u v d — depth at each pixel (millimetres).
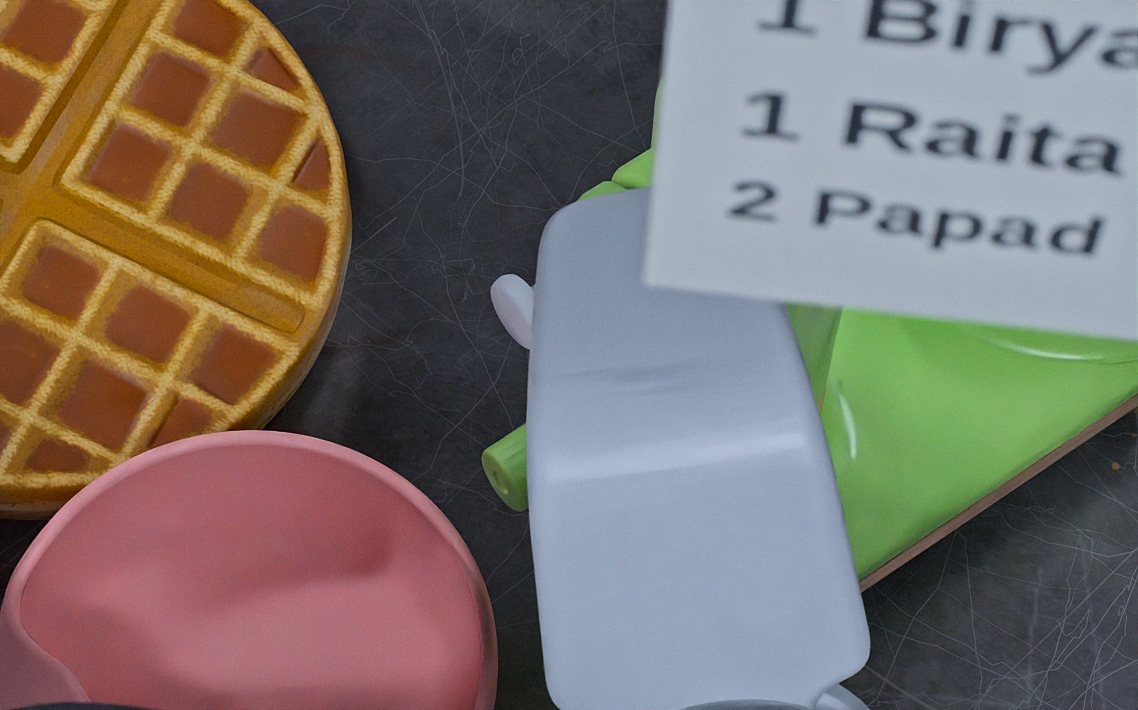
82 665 862
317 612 873
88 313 882
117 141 907
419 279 945
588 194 767
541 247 597
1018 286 263
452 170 963
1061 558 907
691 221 260
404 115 972
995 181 250
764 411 560
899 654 892
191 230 898
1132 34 232
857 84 241
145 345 883
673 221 260
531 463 563
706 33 238
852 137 247
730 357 565
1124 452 924
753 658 580
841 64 239
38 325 878
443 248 950
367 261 947
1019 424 875
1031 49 235
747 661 580
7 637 808
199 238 897
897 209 255
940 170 250
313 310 895
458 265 948
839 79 241
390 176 962
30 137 900
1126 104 240
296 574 878
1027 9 231
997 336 886
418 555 863
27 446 863
